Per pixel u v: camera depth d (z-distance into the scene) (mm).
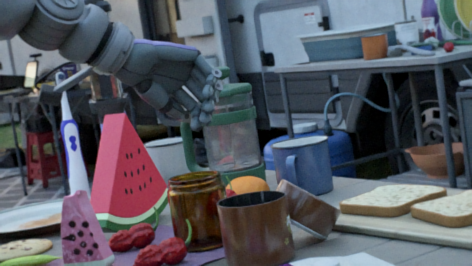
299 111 4493
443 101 2747
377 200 1163
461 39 3088
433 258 958
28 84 6861
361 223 1110
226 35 4675
